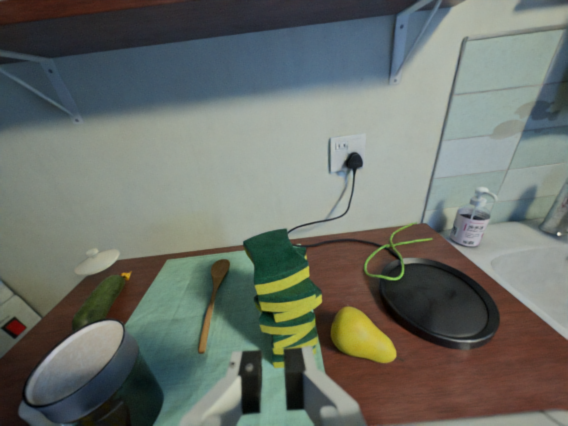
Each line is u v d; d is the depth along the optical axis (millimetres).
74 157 494
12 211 550
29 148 480
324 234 635
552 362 293
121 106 450
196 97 449
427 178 565
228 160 516
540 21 418
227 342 366
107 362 222
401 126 499
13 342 596
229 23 340
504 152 533
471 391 275
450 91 469
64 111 449
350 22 403
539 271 548
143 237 607
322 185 559
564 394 263
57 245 605
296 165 530
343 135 502
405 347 329
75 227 581
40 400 198
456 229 548
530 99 477
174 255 602
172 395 306
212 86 441
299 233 628
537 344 313
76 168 506
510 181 573
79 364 223
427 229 580
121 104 448
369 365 313
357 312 322
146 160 506
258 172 534
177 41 398
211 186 545
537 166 558
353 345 297
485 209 612
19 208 547
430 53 433
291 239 608
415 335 343
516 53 434
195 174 528
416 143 519
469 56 432
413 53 432
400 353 323
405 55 433
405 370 303
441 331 330
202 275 517
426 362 309
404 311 364
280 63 428
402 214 615
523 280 555
